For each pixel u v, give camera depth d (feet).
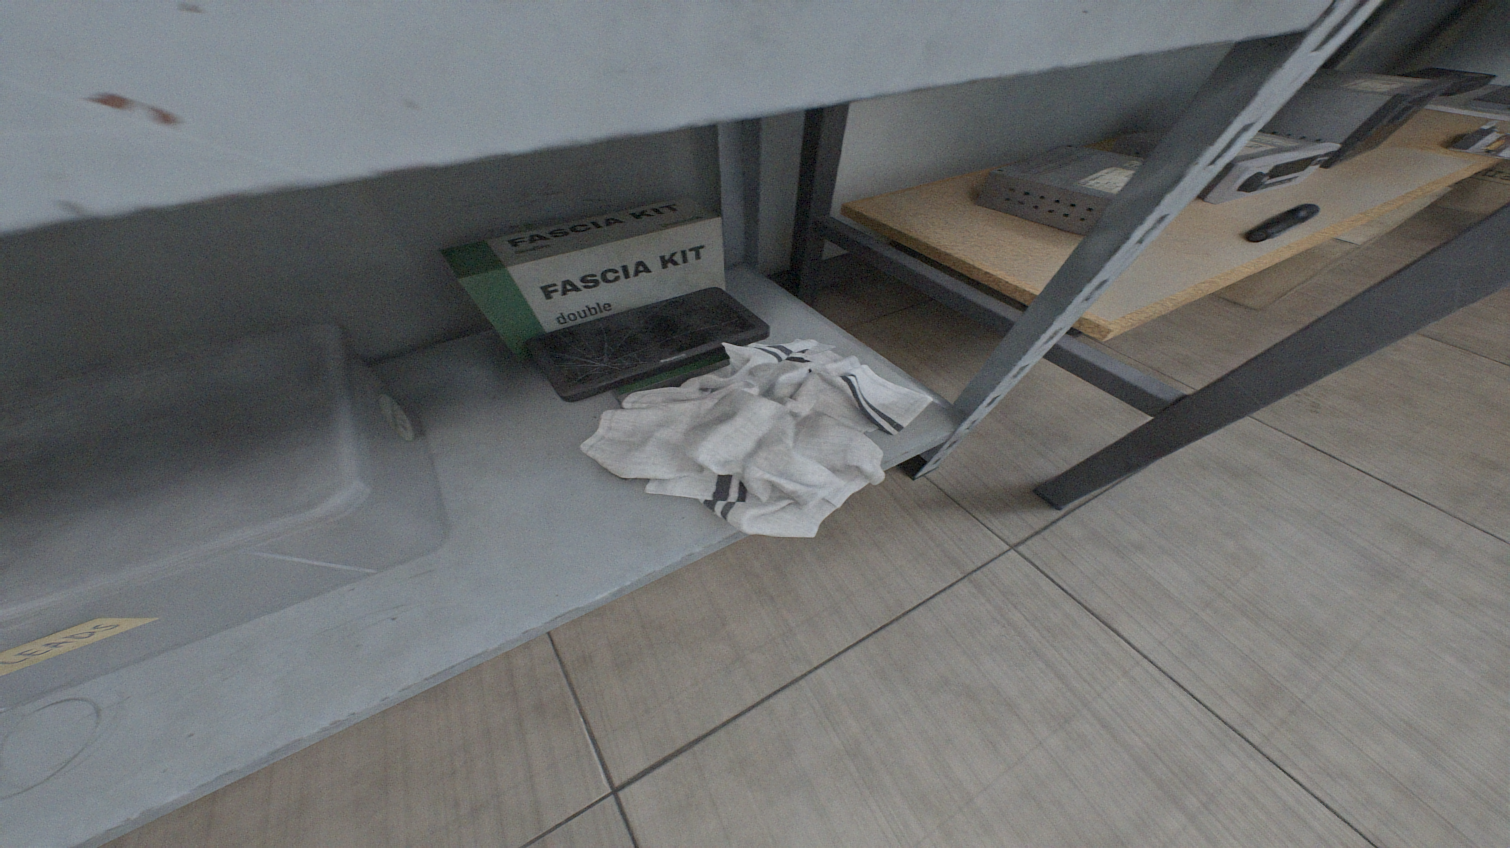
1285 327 2.503
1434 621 1.450
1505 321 2.530
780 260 2.480
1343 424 2.019
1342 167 2.219
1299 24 0.522
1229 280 1.542
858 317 2.591
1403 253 3.051
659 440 1.366
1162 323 2.536
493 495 1.311
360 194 1.376
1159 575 1.559
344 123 0.217
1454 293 0.747
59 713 0.952
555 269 1.472
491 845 1.109
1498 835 1.111
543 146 0.264
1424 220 3.385
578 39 0.232
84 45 0.167
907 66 0.331
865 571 1.574
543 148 0.266
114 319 1.343
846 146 2.071
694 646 1.414
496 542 1.211
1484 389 2.164
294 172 0.222
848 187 2.279
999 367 1.310
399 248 1.547
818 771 1.203
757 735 1.257
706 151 1.778
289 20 0.184
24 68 0.165
